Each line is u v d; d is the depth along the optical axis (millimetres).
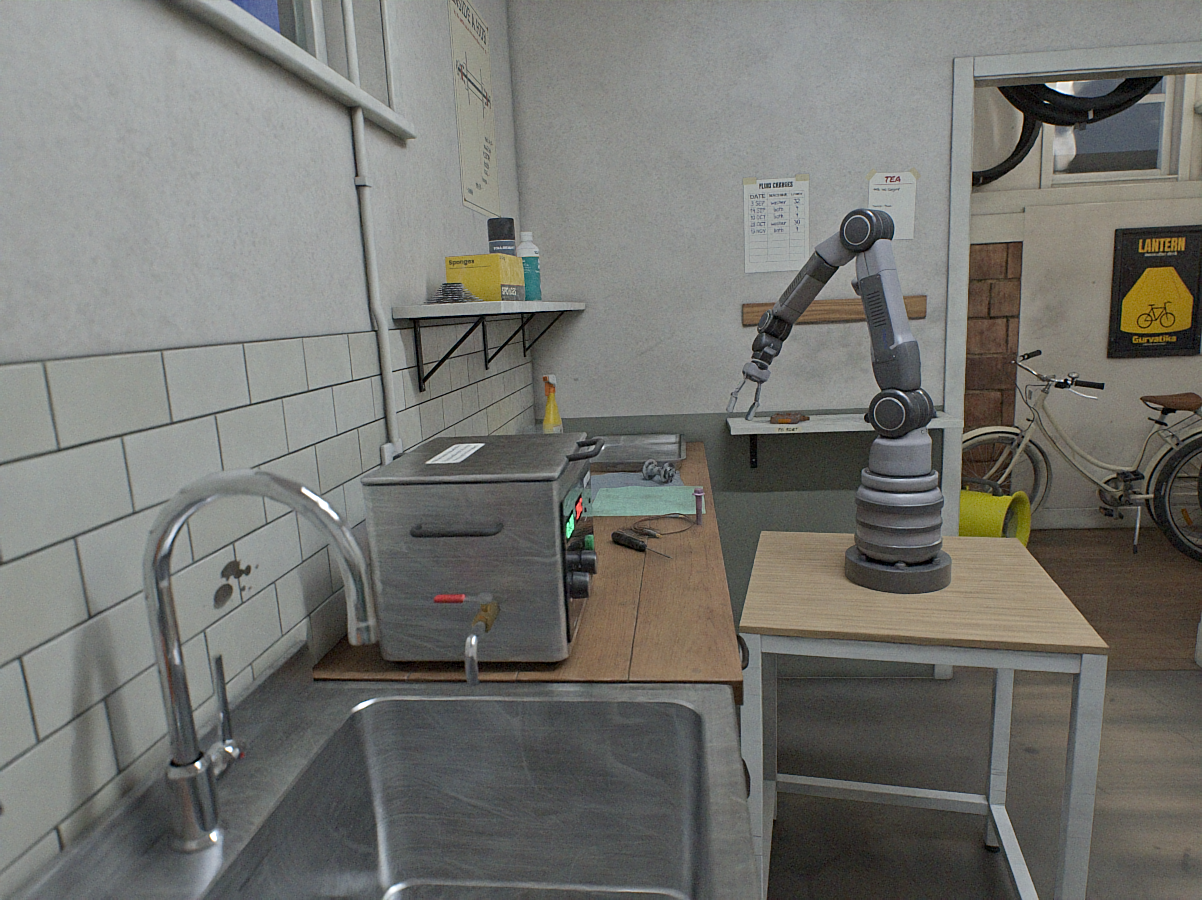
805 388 2623
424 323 1606
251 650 918
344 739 930
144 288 763
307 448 1073
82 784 653
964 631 1293
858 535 1550
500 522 998
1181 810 1993
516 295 1685
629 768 964
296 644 1012
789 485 2692
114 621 698
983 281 4204
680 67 2471
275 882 761
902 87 2412
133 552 725
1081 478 4334
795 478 2685
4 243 602
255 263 967
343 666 1076
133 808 690
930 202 2468
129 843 684
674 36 2455
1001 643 1253
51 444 633
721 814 725
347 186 1246
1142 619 3151
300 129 1093
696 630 1138
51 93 651
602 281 2627
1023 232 4122
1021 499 3705
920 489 1459
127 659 713
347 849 915
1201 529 4249
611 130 2530
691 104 2489
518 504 990
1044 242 4120
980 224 4138
